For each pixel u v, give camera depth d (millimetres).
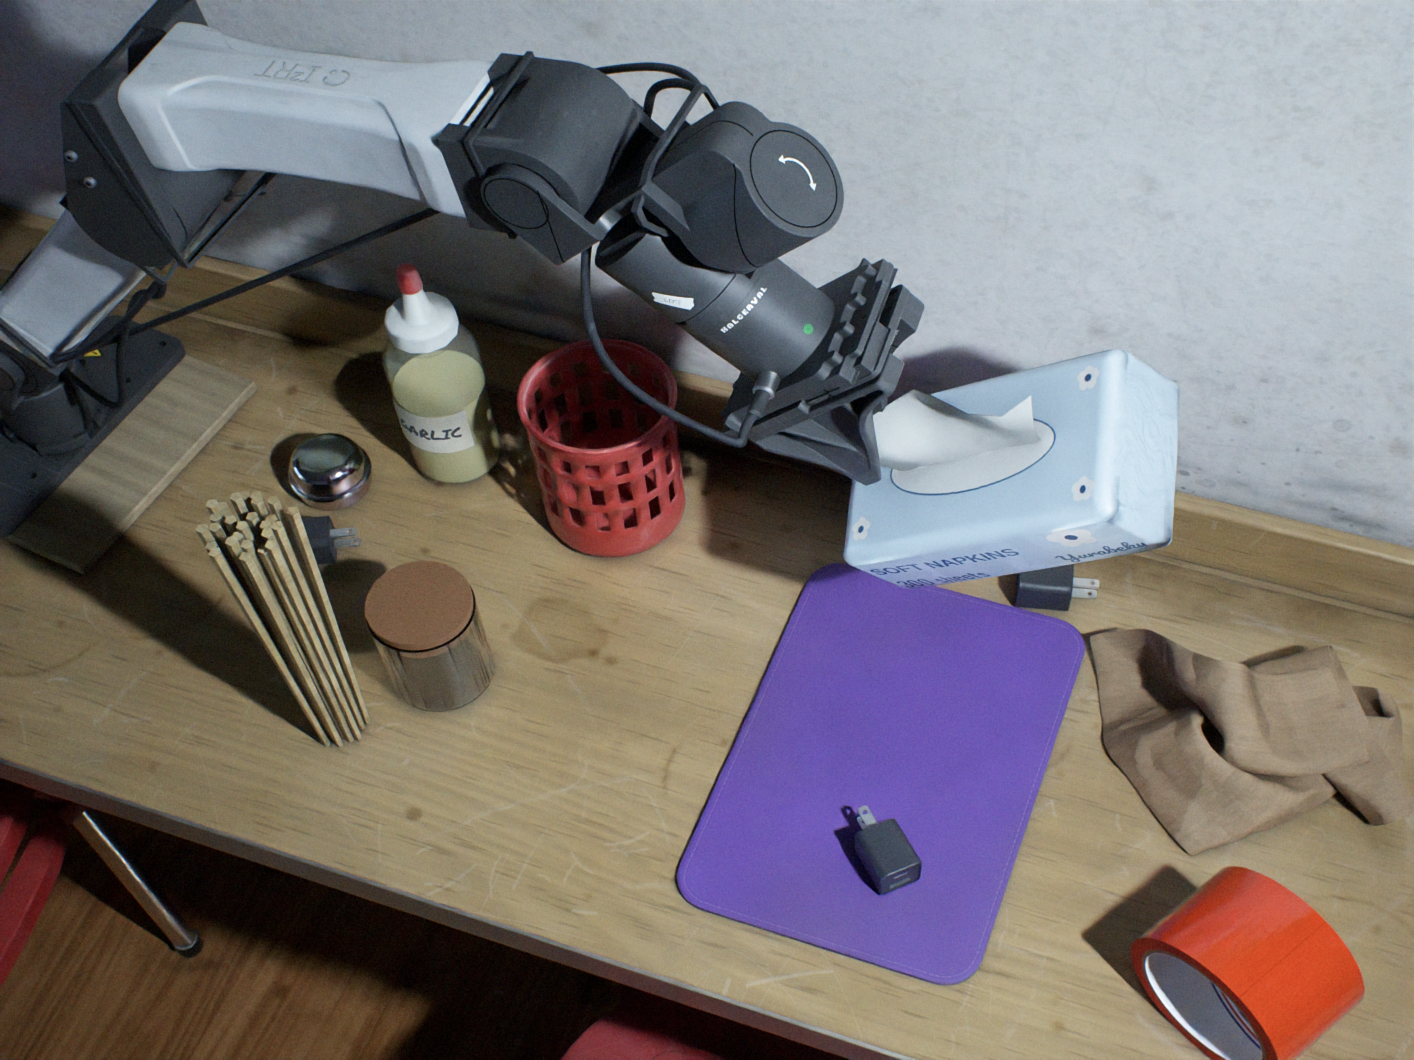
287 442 1271
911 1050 990
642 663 1148
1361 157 881
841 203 810
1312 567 1132
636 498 1141
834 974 1018
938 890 1042
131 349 1304
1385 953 1011
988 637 1143
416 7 1024
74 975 1848
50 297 1082
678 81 818
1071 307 1039
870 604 1162
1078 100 913
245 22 1086
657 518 1172
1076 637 1140
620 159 847
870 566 990
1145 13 856
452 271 1221
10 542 1229
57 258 1041
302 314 1299
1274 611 1149
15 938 1467
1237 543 1139
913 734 1104
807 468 1235
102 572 1210
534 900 1054
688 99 803
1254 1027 909
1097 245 991
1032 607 1153
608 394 1247
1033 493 907
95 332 1316
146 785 1112
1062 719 1107
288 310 1302
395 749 1119
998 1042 991
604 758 1108
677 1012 1317
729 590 1178
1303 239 936
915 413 936
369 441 1268
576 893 1055
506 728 1124
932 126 962
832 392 878
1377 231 915
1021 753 1092
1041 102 922
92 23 1137
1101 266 1003
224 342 1331
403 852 1076
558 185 808
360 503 1235
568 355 1144
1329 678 1069
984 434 925
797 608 1163
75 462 1249
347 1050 1787
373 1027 1800
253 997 1825
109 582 1205
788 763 1096
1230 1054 962
